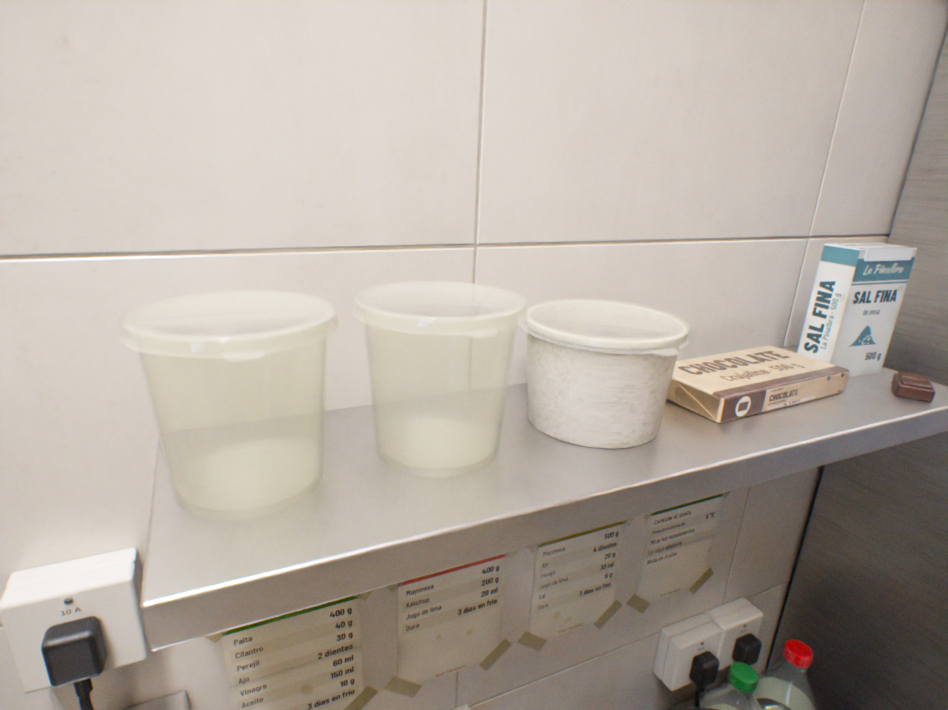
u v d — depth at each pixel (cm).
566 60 48.2
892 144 69.3
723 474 42.8
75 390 40.5
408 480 38.3
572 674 76.4
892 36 63.5
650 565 75.5
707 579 82.9
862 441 49.8
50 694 46.9
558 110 49.3
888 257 57.6
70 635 40.0
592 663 77.5
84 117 35.9
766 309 69.3
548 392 44.3
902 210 71.0
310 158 42.2
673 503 41.4
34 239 36.8
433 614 61.8
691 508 75.3
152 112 37.3
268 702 56.3
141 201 38.6
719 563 82.8
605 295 58.0
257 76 39.1
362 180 44.3
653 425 44.6
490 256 51.1
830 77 61.5
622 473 40.2
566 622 71.9
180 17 36.3
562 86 48.8
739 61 55.8
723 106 56.7
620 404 42.2
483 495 36.9
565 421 43.9
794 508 86.7
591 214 54.2
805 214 66.8
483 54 45.2
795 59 58.6
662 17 50.7
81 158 36.5
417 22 42.3
